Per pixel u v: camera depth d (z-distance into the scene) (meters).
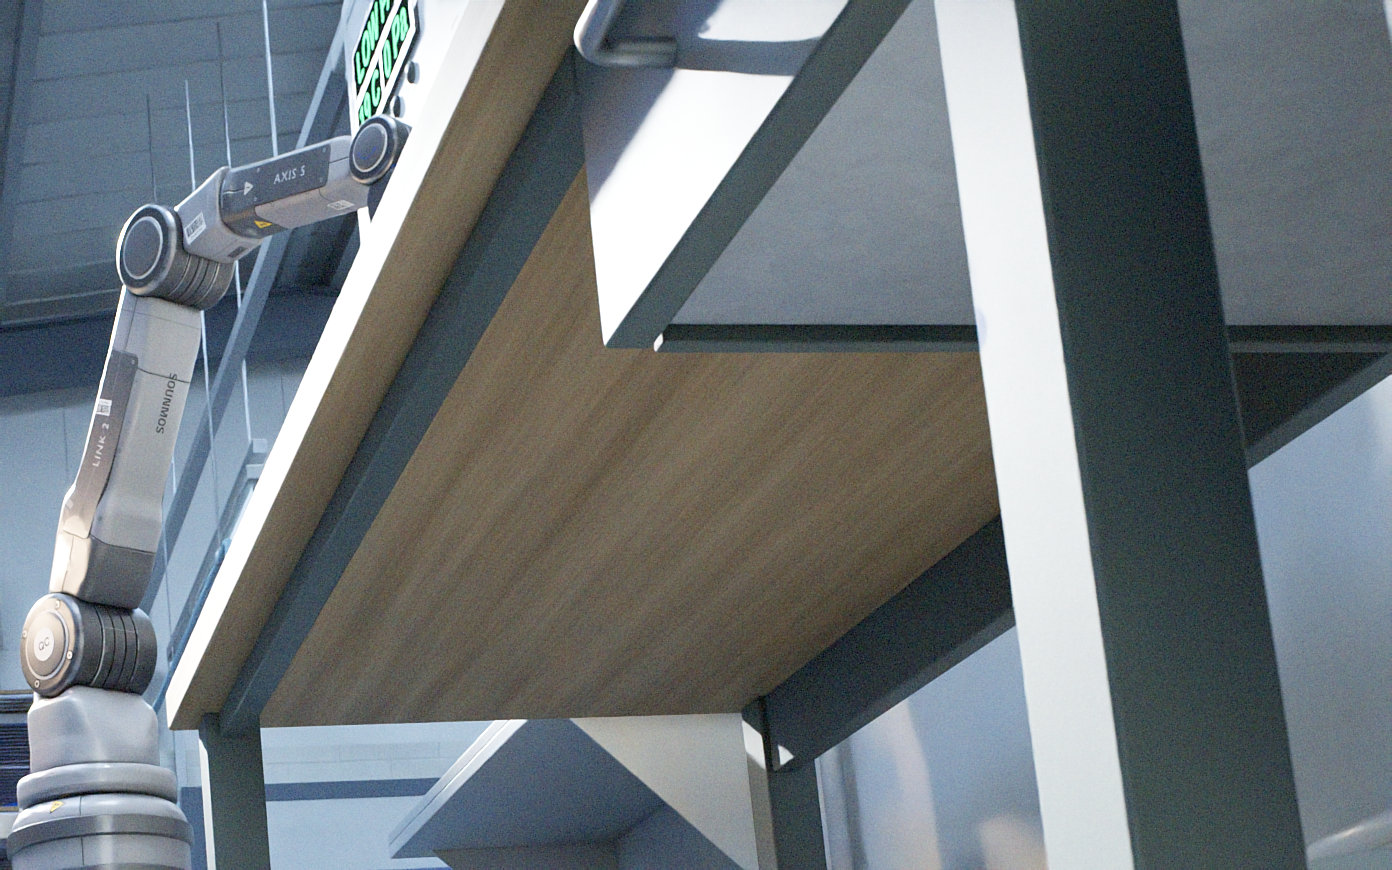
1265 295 0.923
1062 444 0.556
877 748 2.016
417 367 1.191
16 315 11.385
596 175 0.909
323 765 11.179
